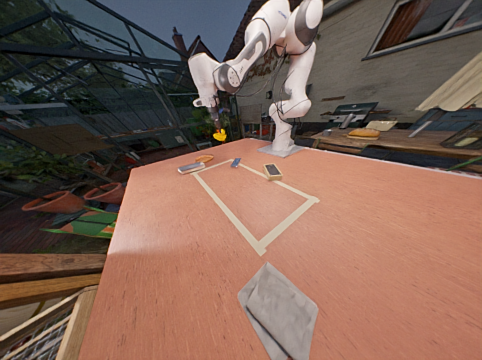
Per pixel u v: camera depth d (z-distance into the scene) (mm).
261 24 355
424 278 208
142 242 326
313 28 373
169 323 193
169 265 268
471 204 324
